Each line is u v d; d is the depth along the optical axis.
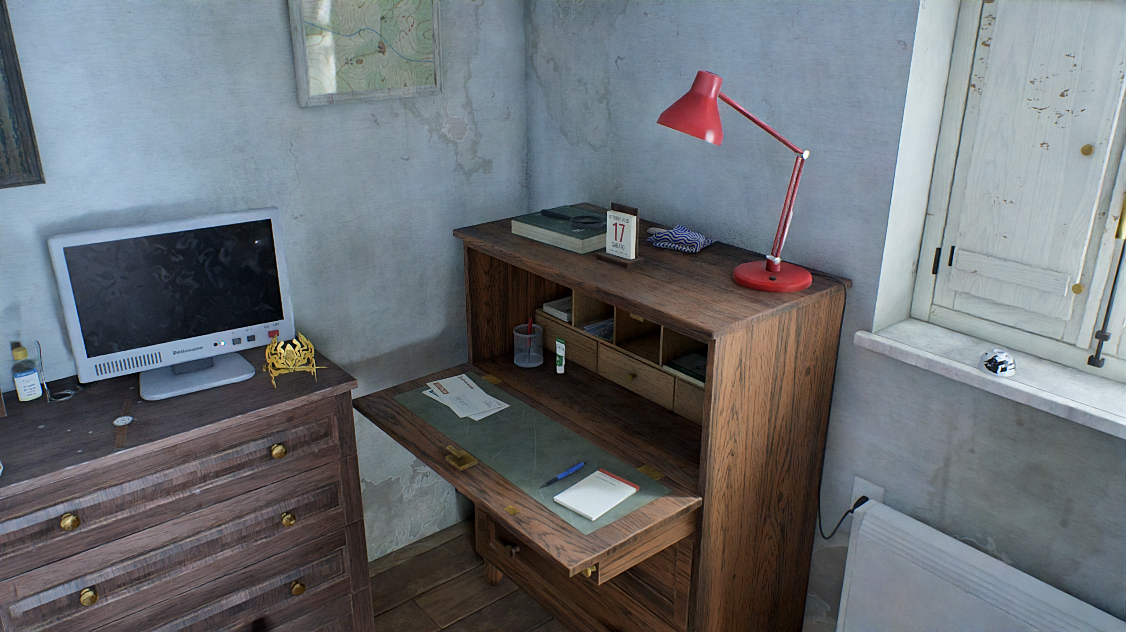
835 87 1.825
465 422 2.089
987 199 1.769
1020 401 1.652
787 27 1.881
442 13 2.391
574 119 2.500
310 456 2.014
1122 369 1.661
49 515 1.679
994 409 1.721
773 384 1.833
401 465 2.753
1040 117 1.654
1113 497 1.582
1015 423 1.694
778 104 1.945
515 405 2.169
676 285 1.862
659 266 1.982
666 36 2.155
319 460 2.033
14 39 1.785
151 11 1.932
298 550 2.068
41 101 1.847
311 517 2.072
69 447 1.731
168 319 1.925
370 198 2.413
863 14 1.740
